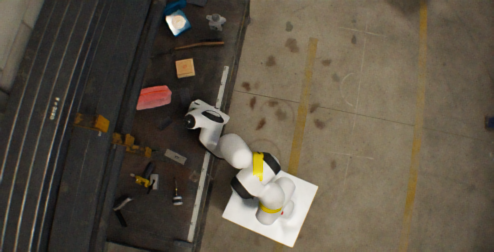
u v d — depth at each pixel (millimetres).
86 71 1152
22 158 1010
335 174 2957
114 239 1997
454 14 3285
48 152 1014
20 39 1270
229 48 2239
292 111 3066
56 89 1055
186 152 2105
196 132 2129
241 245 2838
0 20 1123
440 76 3143
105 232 1610
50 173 1032
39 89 1056
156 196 2051
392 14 3268
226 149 1559
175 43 2245
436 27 3249
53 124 1032
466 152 2995
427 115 3065
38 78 1063
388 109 3074
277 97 3090
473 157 2985
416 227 2862
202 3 2287
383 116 3060
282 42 3195
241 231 2861
